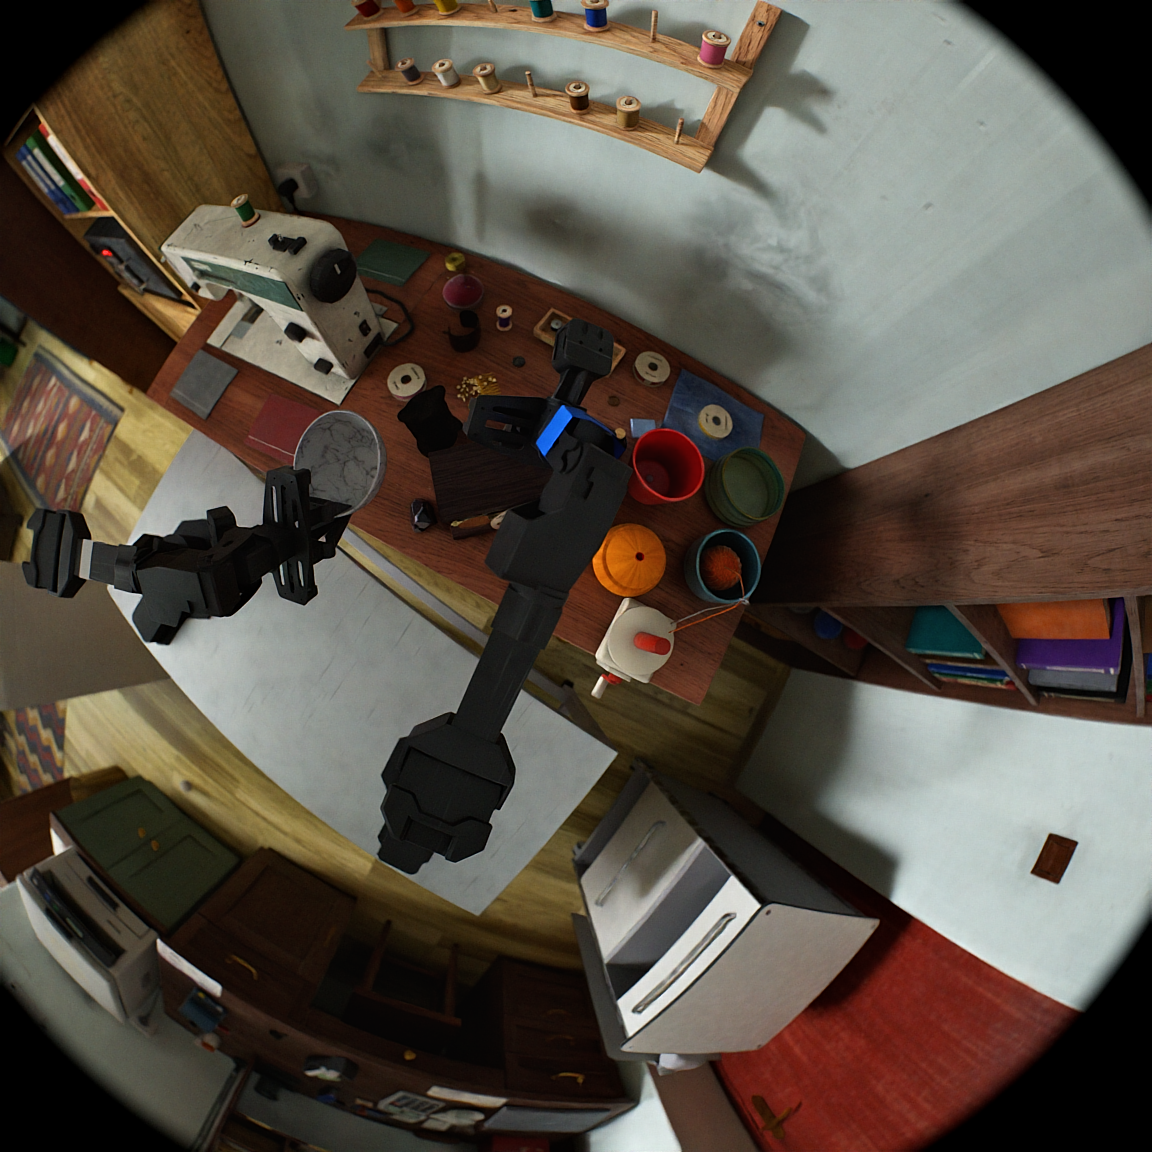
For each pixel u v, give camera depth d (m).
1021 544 0.284
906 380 0.458
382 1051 0.534
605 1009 0.623
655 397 0.674
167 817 0.991
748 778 1.288
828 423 0.658
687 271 0.523
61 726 1.035
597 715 1.358
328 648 0.692
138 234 0.345
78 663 0.676
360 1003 0.745
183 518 0.674
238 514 0.691
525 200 0.508
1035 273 0.168
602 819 1.236
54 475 1.137
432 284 0.652
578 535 0.303
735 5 0.110
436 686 0.709
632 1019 0.504
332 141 0.437
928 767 0.664
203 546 0.649
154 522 0.663
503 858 0.689
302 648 0.686
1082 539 0.195
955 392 0.406
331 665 0.690
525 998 0.980
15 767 0.888
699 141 0.298
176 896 0.709
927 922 0.410
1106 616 0.221
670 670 0.635
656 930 0.727
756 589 0.884
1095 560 0.173
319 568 0.703
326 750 0.673
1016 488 0.306
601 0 0.136
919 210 0.228
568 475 0.298
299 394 0.609
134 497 1.220
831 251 0.359
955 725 0.647
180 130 0.247
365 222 0.665
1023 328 0.237
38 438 1.120
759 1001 0.471
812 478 0.843
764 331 0.555
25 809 0.569
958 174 0.152
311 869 1.183
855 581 0.578
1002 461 0.337
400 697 0.700
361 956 1.153
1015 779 0.420
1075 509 0.209
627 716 1.368
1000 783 0.452
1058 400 0.238
